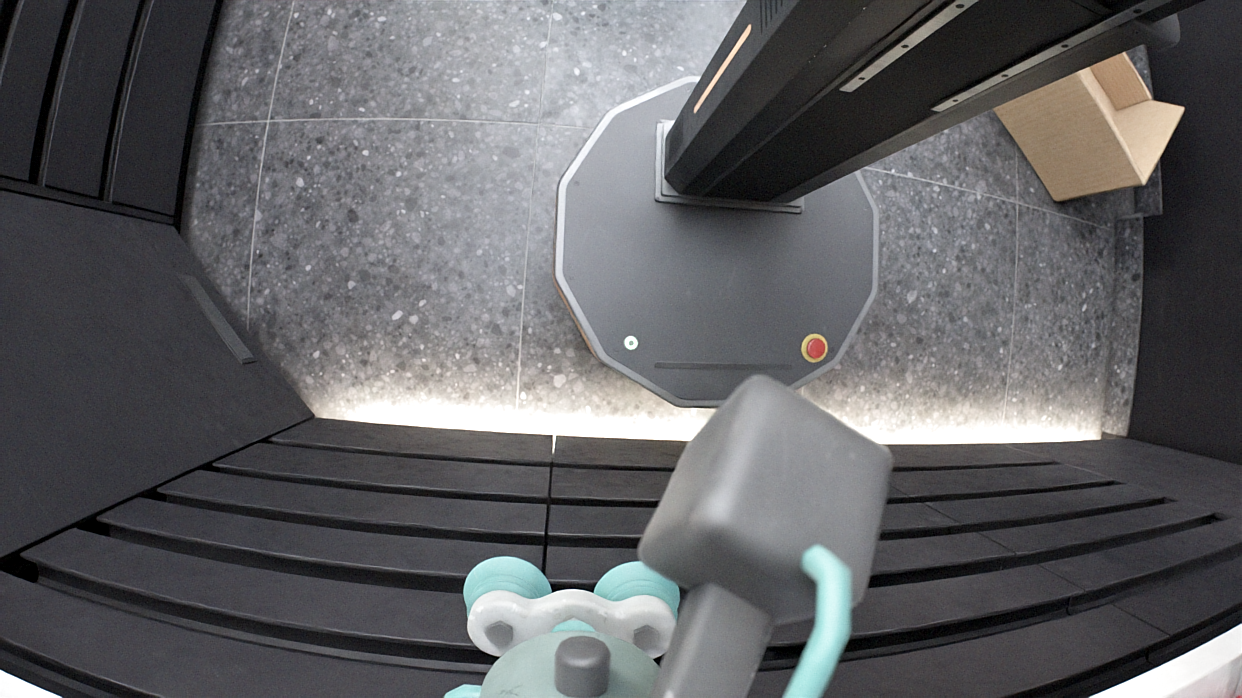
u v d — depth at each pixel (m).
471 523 0.544
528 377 1.094
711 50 1.093
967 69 0.328
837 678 0.311
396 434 0.886
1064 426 1.285
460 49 1.027
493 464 0.771
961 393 1.226
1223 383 0.920
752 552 0.056
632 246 0.847
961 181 1.190
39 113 0.510
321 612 0.334
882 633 0.369
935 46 0.305
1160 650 0.318
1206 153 1.011
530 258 1.078
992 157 1.199
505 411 1.093
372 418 1.059
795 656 0.378
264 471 0.611
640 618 0.171
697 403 0.878
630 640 0.171
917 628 0.374
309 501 0.537
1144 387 1.170
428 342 1.064
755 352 0.884
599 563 0.479
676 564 0.066
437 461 0.756
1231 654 0.227
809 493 0.061
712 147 0.605
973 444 1.104
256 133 0.981
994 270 1.218
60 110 0.531
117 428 0.476
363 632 0.321
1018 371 1.247
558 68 1.057
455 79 1.031
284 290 1.016
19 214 0.470
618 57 1.070
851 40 0.318
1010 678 0.289
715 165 0.658
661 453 0.917
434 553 0.462
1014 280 1.228
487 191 1.058
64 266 0.522
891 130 0.476
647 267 0.852
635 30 1.070
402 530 0.538
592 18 1.057
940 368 1.213
